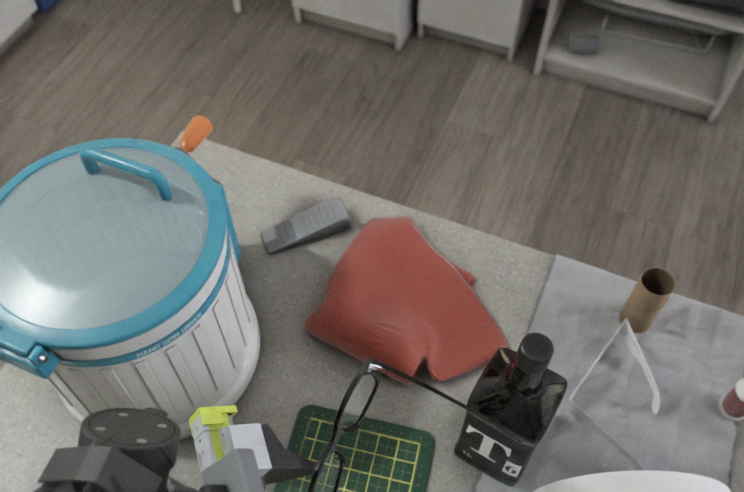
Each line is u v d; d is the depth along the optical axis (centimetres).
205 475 47.3
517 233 222.1
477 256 108.4
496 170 235.6
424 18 260.9
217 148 120.4
